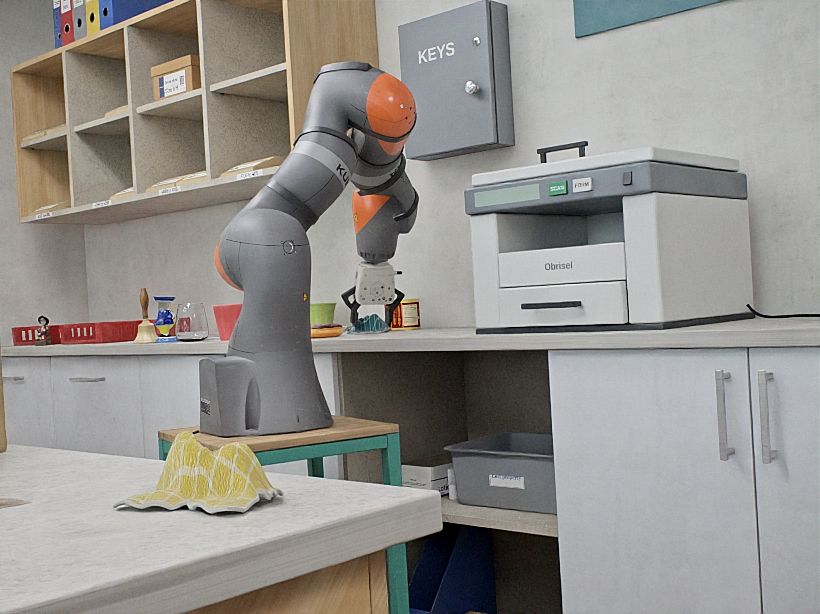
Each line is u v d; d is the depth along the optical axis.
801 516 1.635
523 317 2.012
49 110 3.733
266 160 2.833
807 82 2.089
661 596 1.810
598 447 1.884
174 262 3.598
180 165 3.264
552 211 2.134
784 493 1.652
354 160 2.116
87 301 3.994
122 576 0.543
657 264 1.824
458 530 2.584
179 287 3.585
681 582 1.783
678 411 1.772
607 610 1.886
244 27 3.001
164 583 0.557
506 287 2.080
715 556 1.737
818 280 2.092
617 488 1.860
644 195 1.835
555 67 2.496
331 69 2.169
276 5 3.015
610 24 2.375
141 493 0.793
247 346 1.977
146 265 3.716
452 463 2.404
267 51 3.064
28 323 3.808
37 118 3.697
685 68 2.267
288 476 0.833
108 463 0.967
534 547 2.572
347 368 2.376
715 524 1.735
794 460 1.639
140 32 3.171
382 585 0.730
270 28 3.076
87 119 3.440
